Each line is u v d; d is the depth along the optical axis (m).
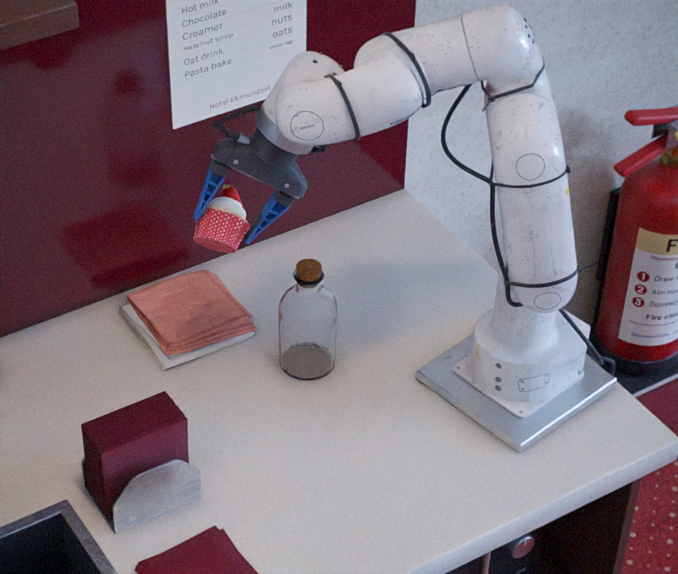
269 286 2.336
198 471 1.995
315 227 2.441
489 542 2.006
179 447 1.986
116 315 2.284
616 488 2.101
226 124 2.237
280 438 2.108
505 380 2.112
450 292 2.332
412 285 2.343
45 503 2.017
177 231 2.307
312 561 1.954
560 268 1.885
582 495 2.063
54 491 2.032
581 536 2.391
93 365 2.206
